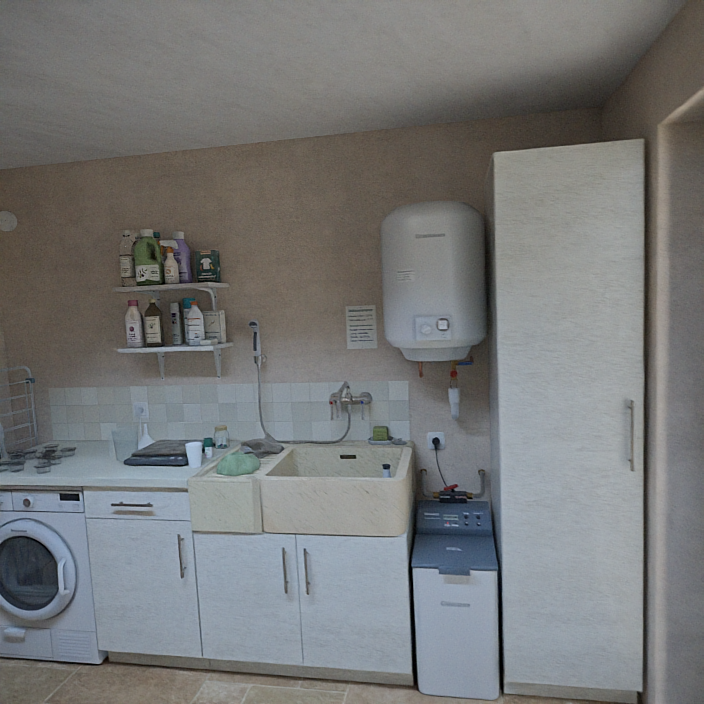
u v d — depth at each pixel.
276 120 2.369
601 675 2.037
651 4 1.550
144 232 2.600
